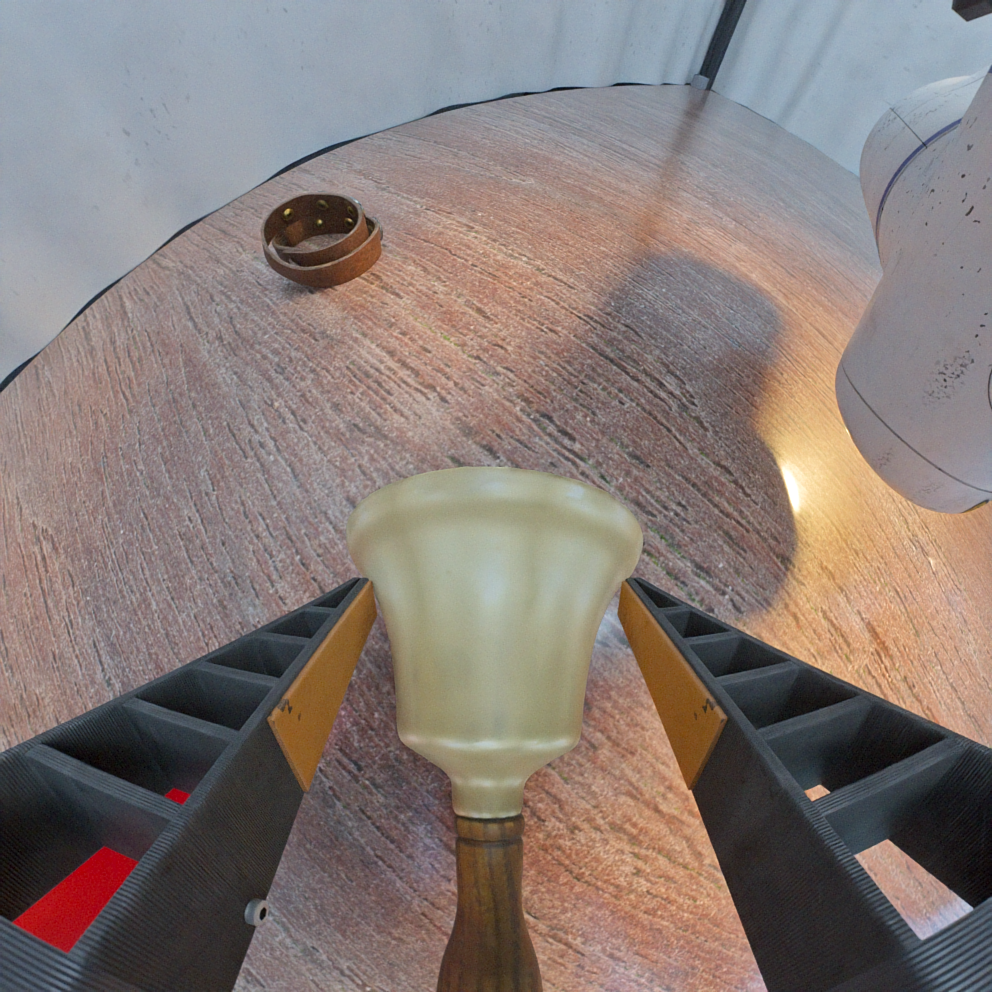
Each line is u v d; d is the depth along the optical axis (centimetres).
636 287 22.1
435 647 7.6
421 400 18.3
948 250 5.7
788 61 37.8
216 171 21.5
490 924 5.2
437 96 30.7
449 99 32.2
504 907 5.6
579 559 8.3
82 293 19.7
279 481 16.6
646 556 16.6
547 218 24.0
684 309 21.8
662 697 6.4
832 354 22.5
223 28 13.4
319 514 16.3
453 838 12.2
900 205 8.1
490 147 28.3
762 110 48.4
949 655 15.4
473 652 7.4
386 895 10.9
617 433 18.4
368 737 13.4
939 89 7.6
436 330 19.8
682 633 7.7
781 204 31.0
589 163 28.3
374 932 10.1
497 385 18.8
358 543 9.2
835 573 16.8
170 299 20.4
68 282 18.1
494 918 5.3
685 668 5.7
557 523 8.0
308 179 25.7
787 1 30.2
